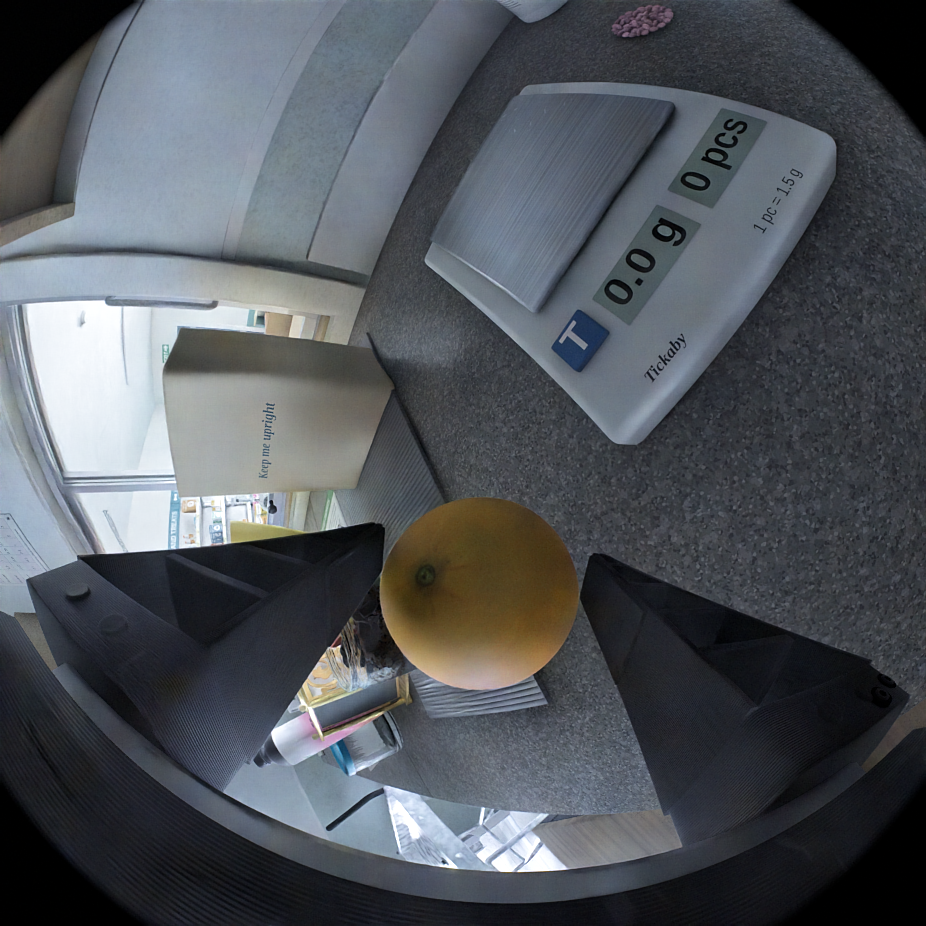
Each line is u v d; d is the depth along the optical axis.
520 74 0.167
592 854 0.178
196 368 0.203
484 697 0.221
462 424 0.243
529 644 0.073
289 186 0.263
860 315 0.056
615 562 0.088
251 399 0.247
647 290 0.102
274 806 0.934
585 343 0.122
